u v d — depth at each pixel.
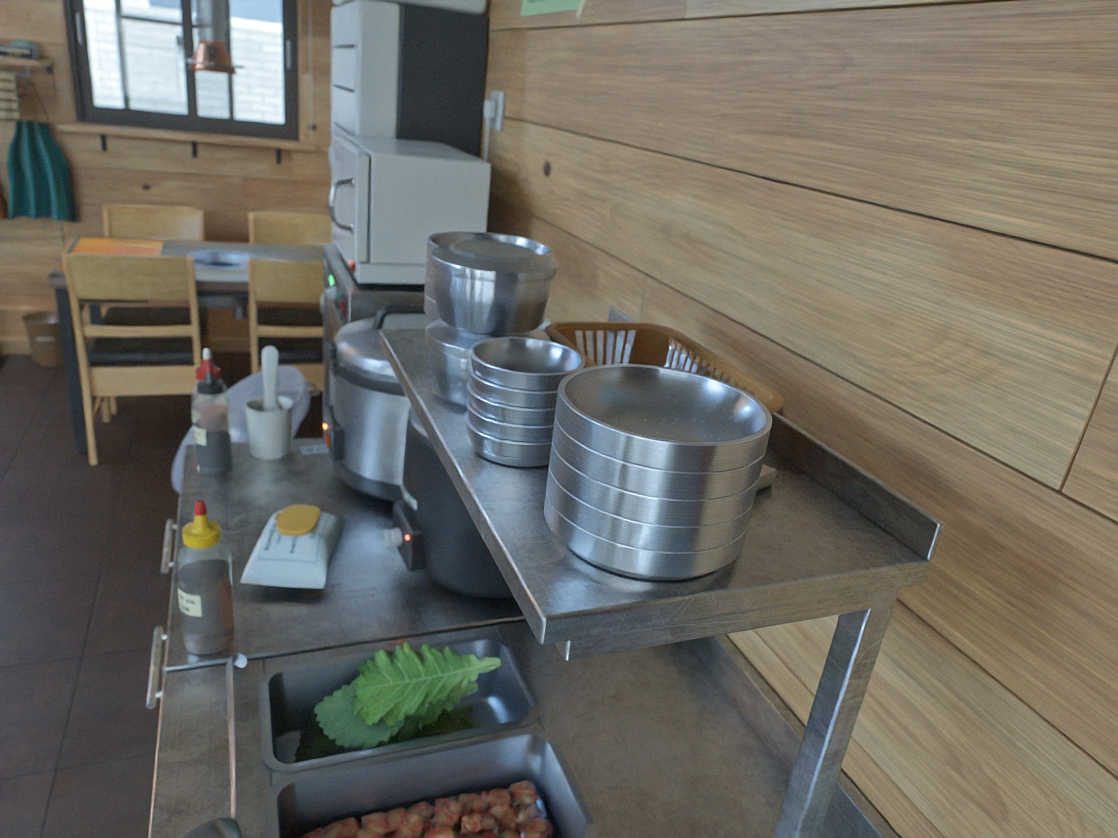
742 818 0.869
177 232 3.769
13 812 1.708
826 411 0.876
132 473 3.094
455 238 0.868
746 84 0.984
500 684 1.092
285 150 4.198
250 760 0.866
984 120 0.678
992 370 0.682
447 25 1.864
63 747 1.878
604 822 0.844
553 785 0.918
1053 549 0.638
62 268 3.029
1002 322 0.671
